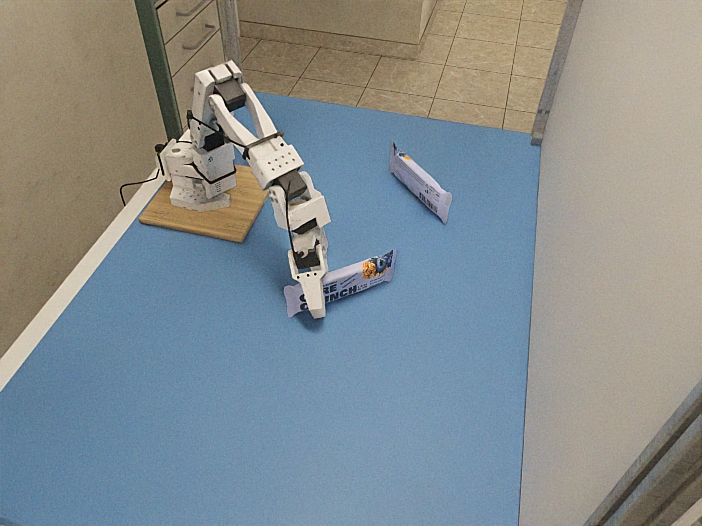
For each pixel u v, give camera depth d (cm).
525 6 351.6
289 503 60.4
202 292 80.3
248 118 110.5
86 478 62.0
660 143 38.5
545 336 65.0
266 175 69.1
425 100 275.7
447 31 326.9
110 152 153.0
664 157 37.2
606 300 43.8
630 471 26.9
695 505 24.6
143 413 67.4
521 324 77.0
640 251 38.2
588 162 60.5
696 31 35.9
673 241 32.8
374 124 109.6
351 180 97.8
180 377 70.8
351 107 113.6
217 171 85.6
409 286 81.4
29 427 66.0
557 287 63.7
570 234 62.4
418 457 64.0
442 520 59.4
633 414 33.6
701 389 21.6
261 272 83.0
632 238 40.5
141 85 160.4
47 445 64.5
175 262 84.2
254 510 59.9
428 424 66.8
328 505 60.3
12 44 115.1
